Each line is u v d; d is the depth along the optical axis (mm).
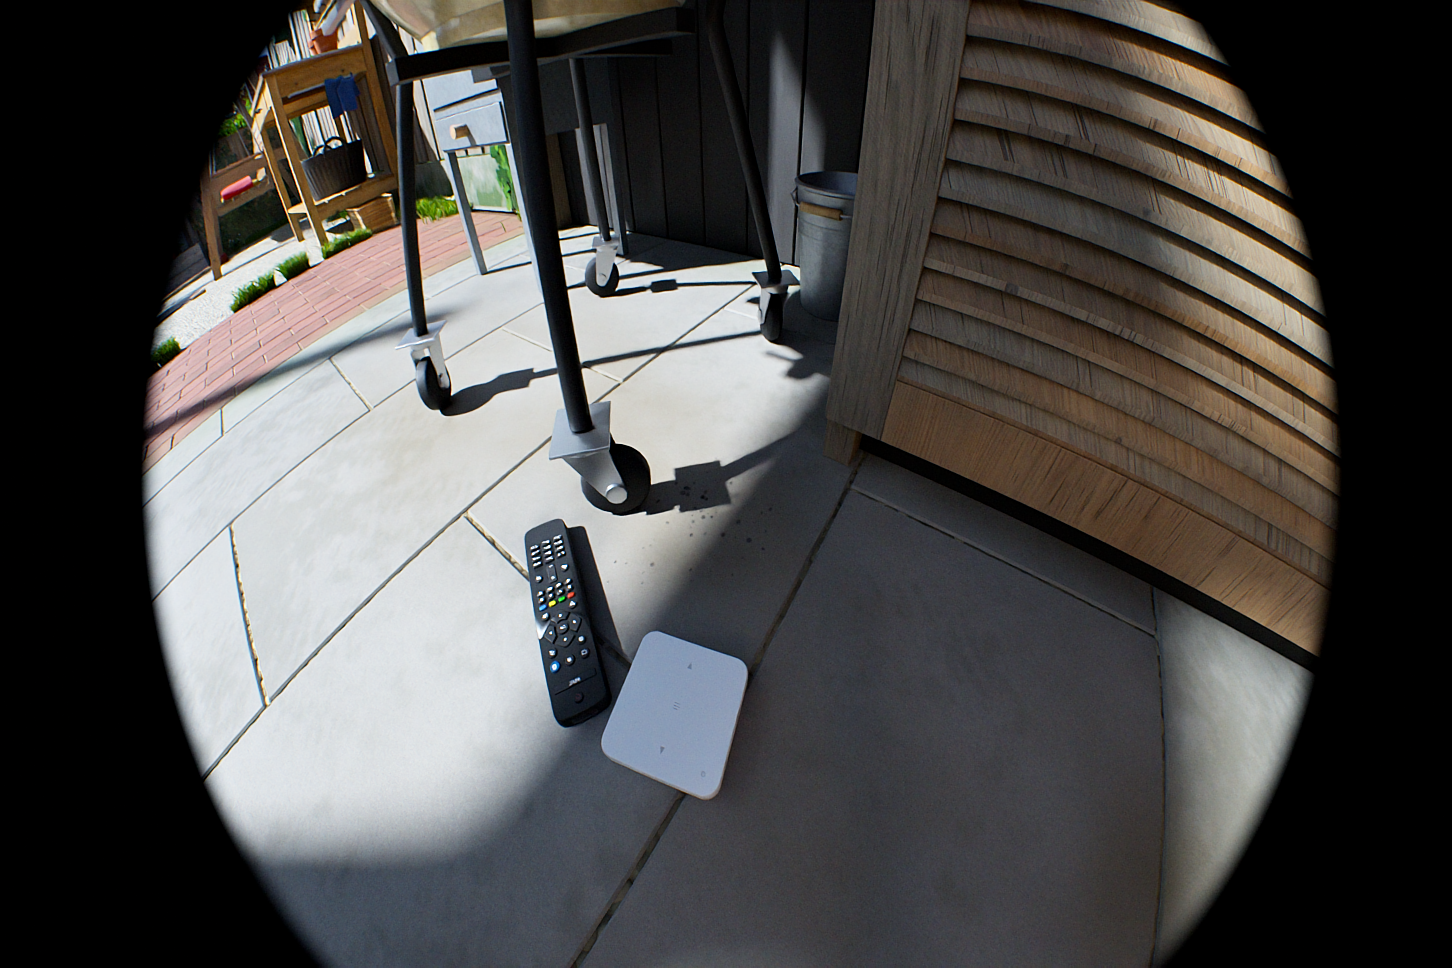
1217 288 198
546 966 200
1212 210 183
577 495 484
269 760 249
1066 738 292
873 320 373
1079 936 194
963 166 273
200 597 346
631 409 599
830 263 714
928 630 369
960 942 208
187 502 459
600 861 249
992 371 339
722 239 1076
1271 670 289
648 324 785
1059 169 231
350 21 1409
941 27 220
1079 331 280
